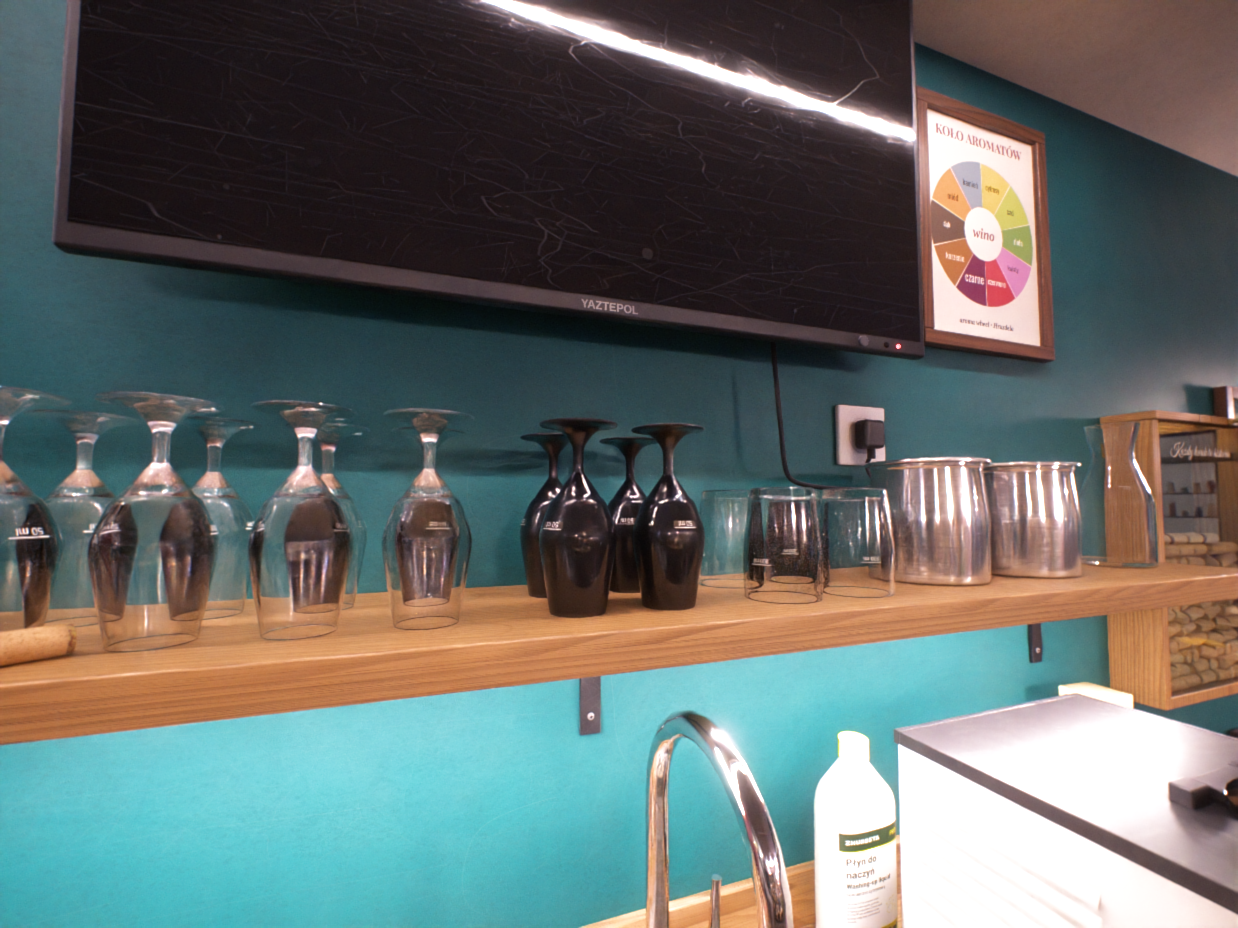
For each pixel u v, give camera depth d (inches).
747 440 27.26
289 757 19.64
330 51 18.61
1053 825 16.20
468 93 20.24
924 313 31.12
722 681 26.11
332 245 18.35
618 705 24.18
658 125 23.05
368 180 18.85
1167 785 17.30
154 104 16.74
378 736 20.71
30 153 17.83
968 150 33.67
